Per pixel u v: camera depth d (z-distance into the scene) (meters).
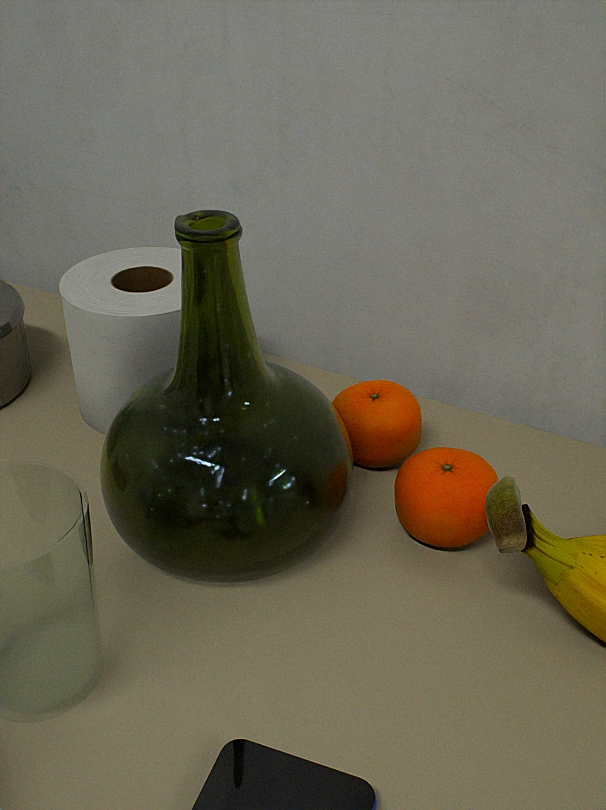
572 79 0.493
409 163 0.567
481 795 0.365
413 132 0.555
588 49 0.481
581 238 0.536
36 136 0.715
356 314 0.648
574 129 0.506
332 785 0.358
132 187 0.693
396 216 0.591
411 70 0.535
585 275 0.547
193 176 0.658
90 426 0.594
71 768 0.374
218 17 0.581
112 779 0.370
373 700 0.405
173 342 0.544
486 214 0.559
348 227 0.614
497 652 0.430
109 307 0.535
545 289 0.565
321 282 0.649
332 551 0.491
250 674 0.417
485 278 0.582
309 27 0.553
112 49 0.635
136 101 0.648
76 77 0.664
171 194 0.677
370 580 0.471
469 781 0.370
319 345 0.681
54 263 0.783
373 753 0.381
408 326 0.631
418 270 0.604
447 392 0.644
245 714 0.398
